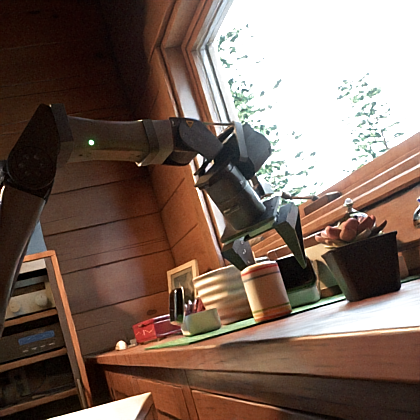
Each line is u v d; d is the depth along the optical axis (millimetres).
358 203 923
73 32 2398
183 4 1567
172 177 2024
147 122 721
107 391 1798
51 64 2346
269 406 430
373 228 578
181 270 1877
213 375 558
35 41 2350
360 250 543
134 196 2306
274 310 625
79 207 2245
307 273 798
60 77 2343
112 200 2282
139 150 724
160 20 1679
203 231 1776
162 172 2135
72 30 2398
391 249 538
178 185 1979
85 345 2140
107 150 707
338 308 509
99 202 2268
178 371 707
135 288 2229
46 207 2216
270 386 416
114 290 2208
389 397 269
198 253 1941
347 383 305
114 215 2270
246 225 778
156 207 2317
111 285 2210
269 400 425
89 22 2424
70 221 2225
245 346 399
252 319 856
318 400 344
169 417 884
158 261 2272
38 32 2362
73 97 2336
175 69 1779
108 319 2179
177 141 736
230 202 763
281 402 403
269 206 785
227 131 797
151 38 1804
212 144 747
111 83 2387
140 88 2156
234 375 493
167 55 1783
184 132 736
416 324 216
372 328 246
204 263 1903
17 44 2330
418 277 690
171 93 1785
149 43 1837
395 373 232
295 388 373
